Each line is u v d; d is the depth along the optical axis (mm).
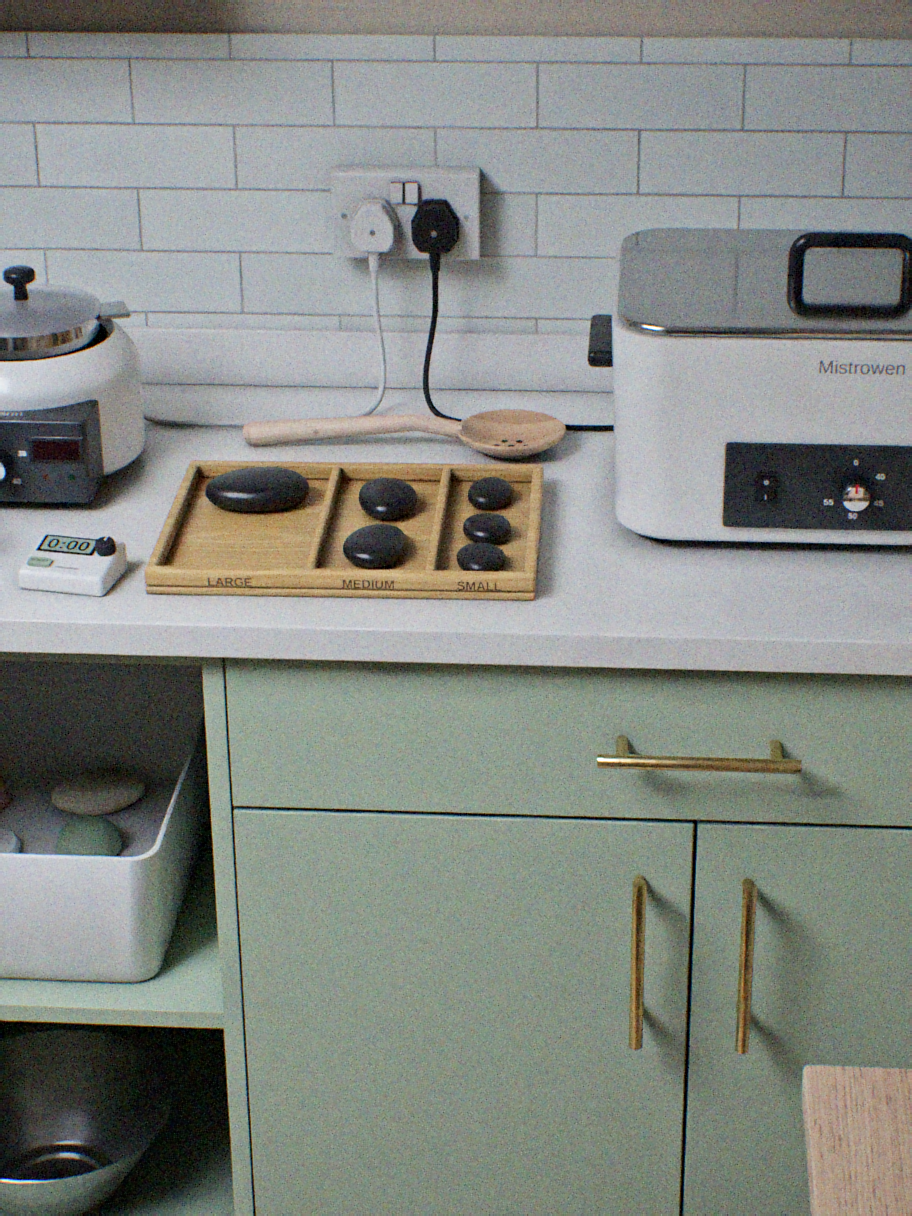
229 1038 2246
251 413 2485
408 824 2136
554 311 2507
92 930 2262
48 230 2509
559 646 2029
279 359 2541
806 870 2126
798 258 2183
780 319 2089
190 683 2589
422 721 2091
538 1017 2212
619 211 2457
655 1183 2281
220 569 2086
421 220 2415
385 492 2221
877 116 2398
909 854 2112
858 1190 1585
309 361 2540
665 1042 2213
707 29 2382
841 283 2176
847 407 2090
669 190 2444
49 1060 2679
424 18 2397
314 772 2120
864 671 2019
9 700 2612
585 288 2494
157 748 2621
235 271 2513
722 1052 2214
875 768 2079
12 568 2149
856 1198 1577
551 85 2408
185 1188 2613
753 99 2400
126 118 2453
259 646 2049
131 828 2542
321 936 2192
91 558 2110
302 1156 2298
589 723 2080
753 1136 2251
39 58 2434
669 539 2188
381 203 2426
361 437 2424
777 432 2105
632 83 2401
